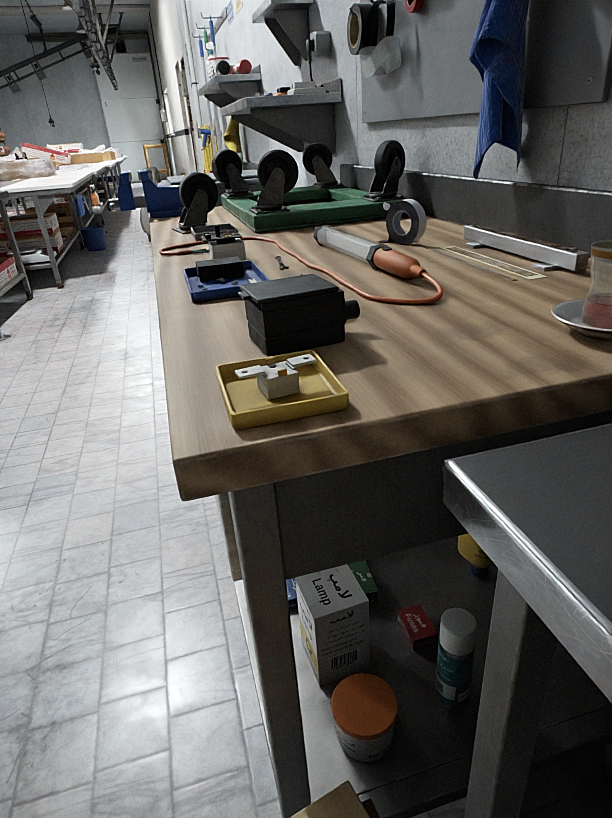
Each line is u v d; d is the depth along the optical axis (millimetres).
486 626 1054
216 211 1714
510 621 434
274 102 1750
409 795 798
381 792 804
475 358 528
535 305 663
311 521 554
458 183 1180
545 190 924
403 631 1054
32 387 2826
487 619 1069
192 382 520
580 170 870
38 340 3519
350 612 906
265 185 1283
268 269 932
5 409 2605
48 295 4589
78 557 1631
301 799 694
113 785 1043
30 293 4498
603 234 820
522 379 479
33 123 15980
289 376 464
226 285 839
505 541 343
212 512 1785
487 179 1082
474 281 778
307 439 418
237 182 1705
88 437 2300
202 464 402
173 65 9319
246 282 848
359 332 616
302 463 427
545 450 411
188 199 1348
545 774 1012
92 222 8821
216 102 3582
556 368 495
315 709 926
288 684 587
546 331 581
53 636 1372
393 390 476
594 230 836
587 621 278
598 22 770
